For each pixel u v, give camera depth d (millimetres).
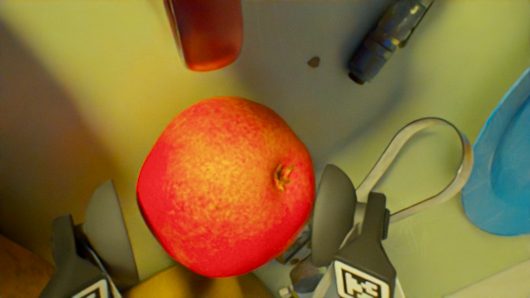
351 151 265
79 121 199
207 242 170
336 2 201
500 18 236
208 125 169
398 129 265
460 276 415
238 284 258
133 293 271
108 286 155
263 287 310
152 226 179
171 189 166
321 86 228
